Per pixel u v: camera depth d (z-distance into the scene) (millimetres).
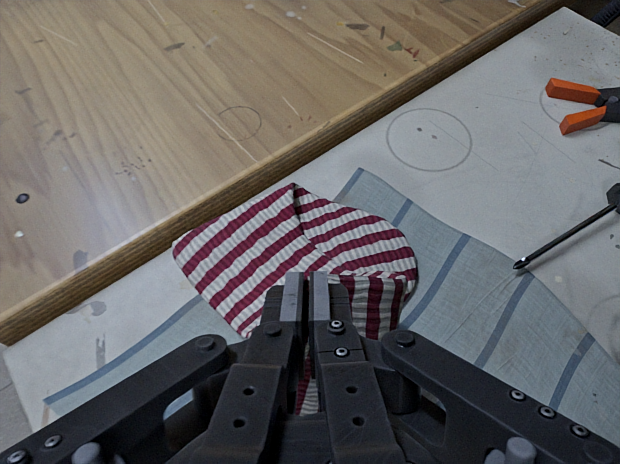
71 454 88
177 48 414
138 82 392
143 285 314
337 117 362
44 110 378
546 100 391
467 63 430
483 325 289
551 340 283
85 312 305
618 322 289
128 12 445
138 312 303
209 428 86
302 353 136
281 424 94
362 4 438
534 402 95
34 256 306
